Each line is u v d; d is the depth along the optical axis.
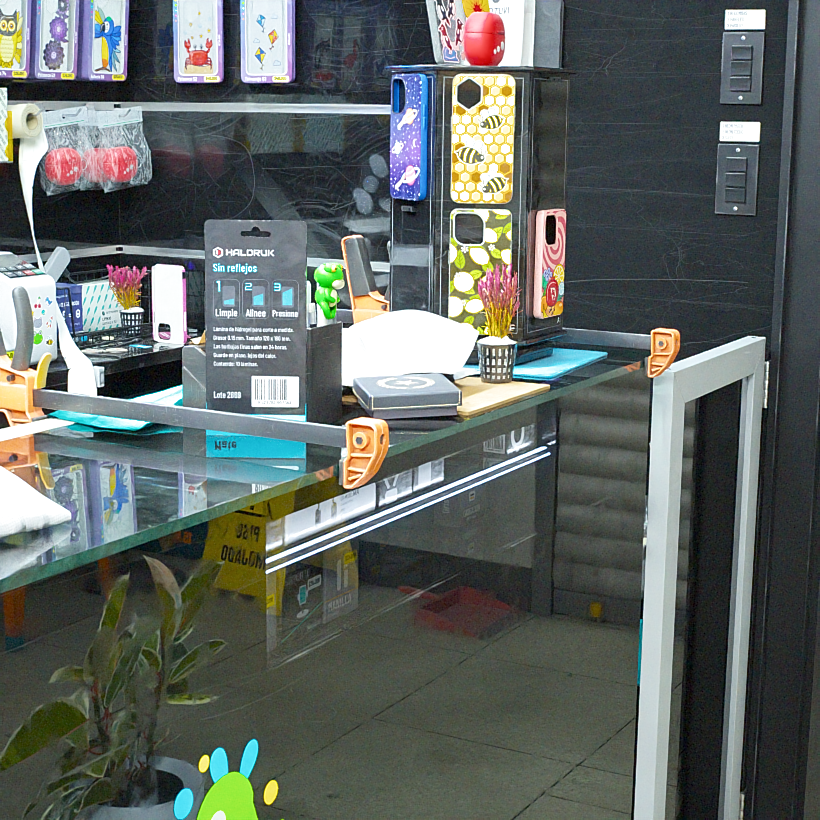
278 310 1.591
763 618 2.698
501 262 2.011
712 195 2.678
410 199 2.040
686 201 2.702
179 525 1.287
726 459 2.534
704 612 2.516
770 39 2.590
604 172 2.766
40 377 1.666
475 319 2.025
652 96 2.703
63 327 2.830
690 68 2.663
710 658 2.568
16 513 1.217
